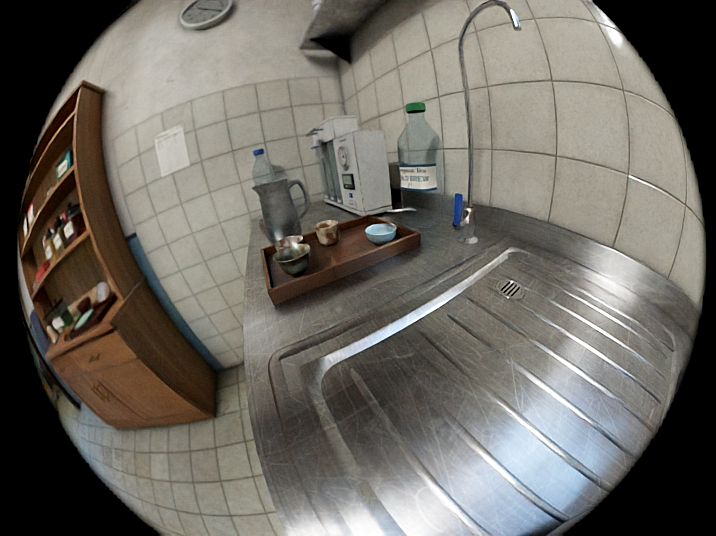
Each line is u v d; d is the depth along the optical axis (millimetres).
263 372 181
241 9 353
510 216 366
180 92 454
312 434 121
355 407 147
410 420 130
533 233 327
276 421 132
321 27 441
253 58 543
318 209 810
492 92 283
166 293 734
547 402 101
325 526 50
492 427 105
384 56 473
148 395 471
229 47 458
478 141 375
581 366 110
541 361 139
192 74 441
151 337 558
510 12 66
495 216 402
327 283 318
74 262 328
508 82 240
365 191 562
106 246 394
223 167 699
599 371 92
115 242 458
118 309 397
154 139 477
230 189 751
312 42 540
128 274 521
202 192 690
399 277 310
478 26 200
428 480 80
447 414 125
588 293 183
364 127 757
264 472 88
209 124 591
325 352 200
